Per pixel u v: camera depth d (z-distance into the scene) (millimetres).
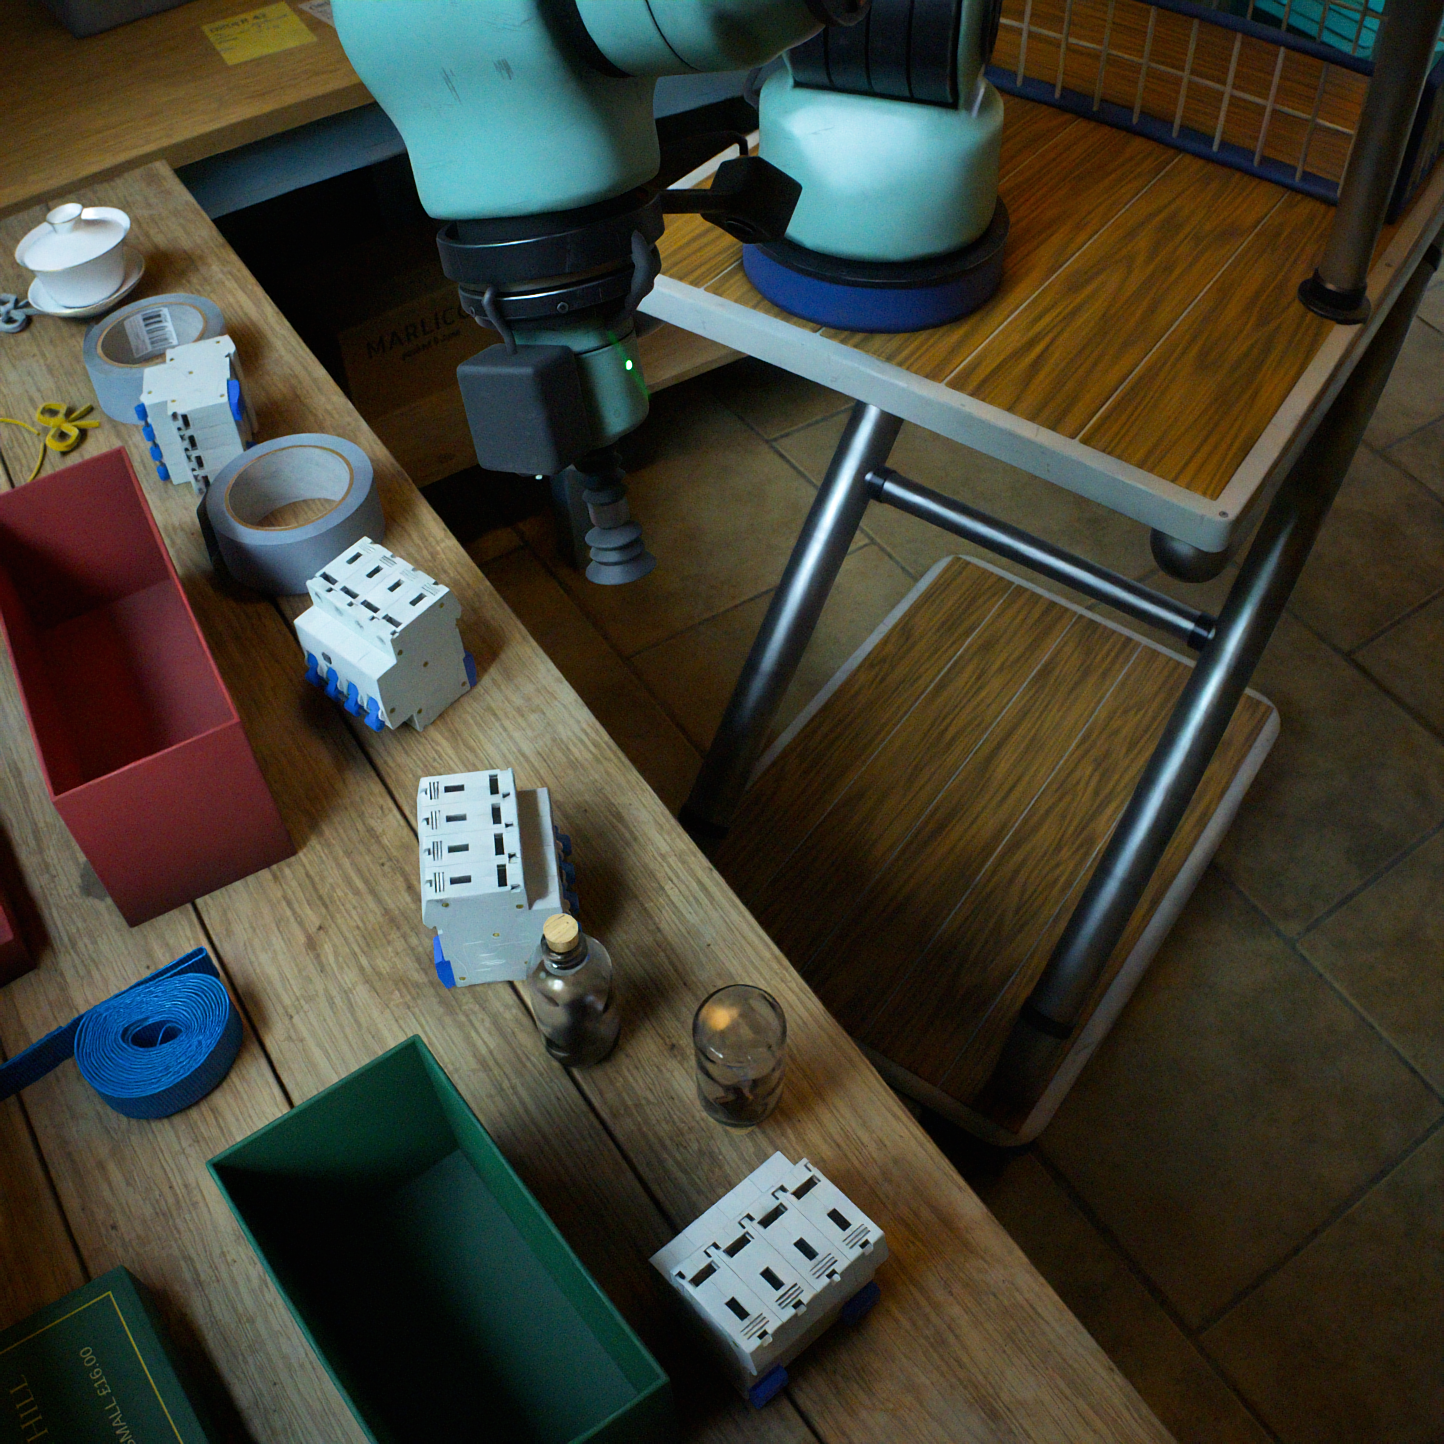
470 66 361
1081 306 871
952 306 846
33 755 801
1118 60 1095
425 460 1912
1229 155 995
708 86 1663
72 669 840
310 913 732
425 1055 555
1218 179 987
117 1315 560
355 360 1882
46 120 1361
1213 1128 1536
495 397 417
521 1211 560
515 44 350
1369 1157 1504
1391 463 2287
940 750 1705
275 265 2208
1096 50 1005
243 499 904
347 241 2256
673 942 720
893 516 2187
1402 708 1935
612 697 1953
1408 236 948
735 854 1611
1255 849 1780
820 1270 528
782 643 1447
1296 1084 1567
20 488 784
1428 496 2230
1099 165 995
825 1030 687
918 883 1584
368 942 720
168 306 1029
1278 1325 1385
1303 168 982
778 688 1464
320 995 700
